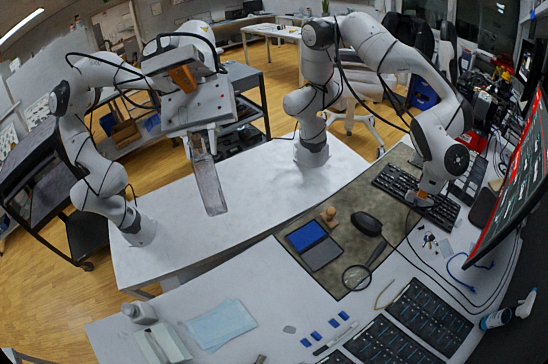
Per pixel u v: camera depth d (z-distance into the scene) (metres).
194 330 0.418
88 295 0.960
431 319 0.368
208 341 0.395
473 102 0.787
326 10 3.454
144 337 0.348
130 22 5.452
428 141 0.415
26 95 1.159
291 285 0.532
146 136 2.076
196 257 0.743
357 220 0.636
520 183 0.319
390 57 0.436
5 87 0.866
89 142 0.560
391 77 1.642
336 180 0.982
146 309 0.418
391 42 0.430
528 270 0.269
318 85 0.778
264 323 0.449
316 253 0.594
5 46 1.193
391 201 0.702
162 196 0.974
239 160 1.125
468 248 0.504
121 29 5.338
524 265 0.312
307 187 0.967
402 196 0.690
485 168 0.694
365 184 0.771
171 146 2.231
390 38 0.433
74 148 0.505
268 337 0.416
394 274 0.511
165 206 0.929
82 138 0.531
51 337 0.478
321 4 3.571
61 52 1.286
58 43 1.201
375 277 0.517
